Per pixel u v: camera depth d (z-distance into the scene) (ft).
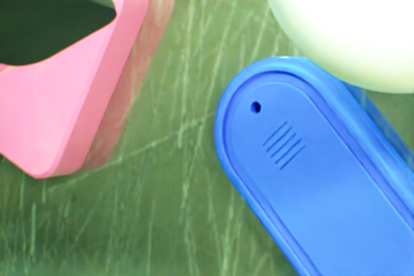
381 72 0.264
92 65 0.905
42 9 0.533
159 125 0.921
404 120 0.800
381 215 0.785
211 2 0.884
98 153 0.960
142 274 0.943
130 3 0.896
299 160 0.818
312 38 0.271
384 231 0.784
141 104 0.930
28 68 0.944
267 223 0.837
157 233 0.931
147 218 0.936
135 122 0.935
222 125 0.854
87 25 0.569
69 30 0.568
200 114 0.898
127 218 0.948
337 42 0.266
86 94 0.915
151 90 0.923
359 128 0.792
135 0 0.900
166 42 0.911
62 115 0.927
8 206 1.024
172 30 0.907
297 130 0.817
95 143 0.961
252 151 0.840
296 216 0.823
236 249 0.889
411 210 0.772
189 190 0.910
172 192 0.919
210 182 0.898
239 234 0.886
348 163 0.796
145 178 0.934
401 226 0.777
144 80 0.926
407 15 0.254
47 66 0.932
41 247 1.005
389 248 0.783
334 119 0.804
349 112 0.796
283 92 0.821
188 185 0.910
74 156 0.952
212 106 0.891
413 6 0.253
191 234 0.912
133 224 0.944
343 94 0.807
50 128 0.935
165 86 0.915
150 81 0.923
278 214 0.831
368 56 0.263
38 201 1.002
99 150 0.959
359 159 0.795
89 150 0.965
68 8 0.541
